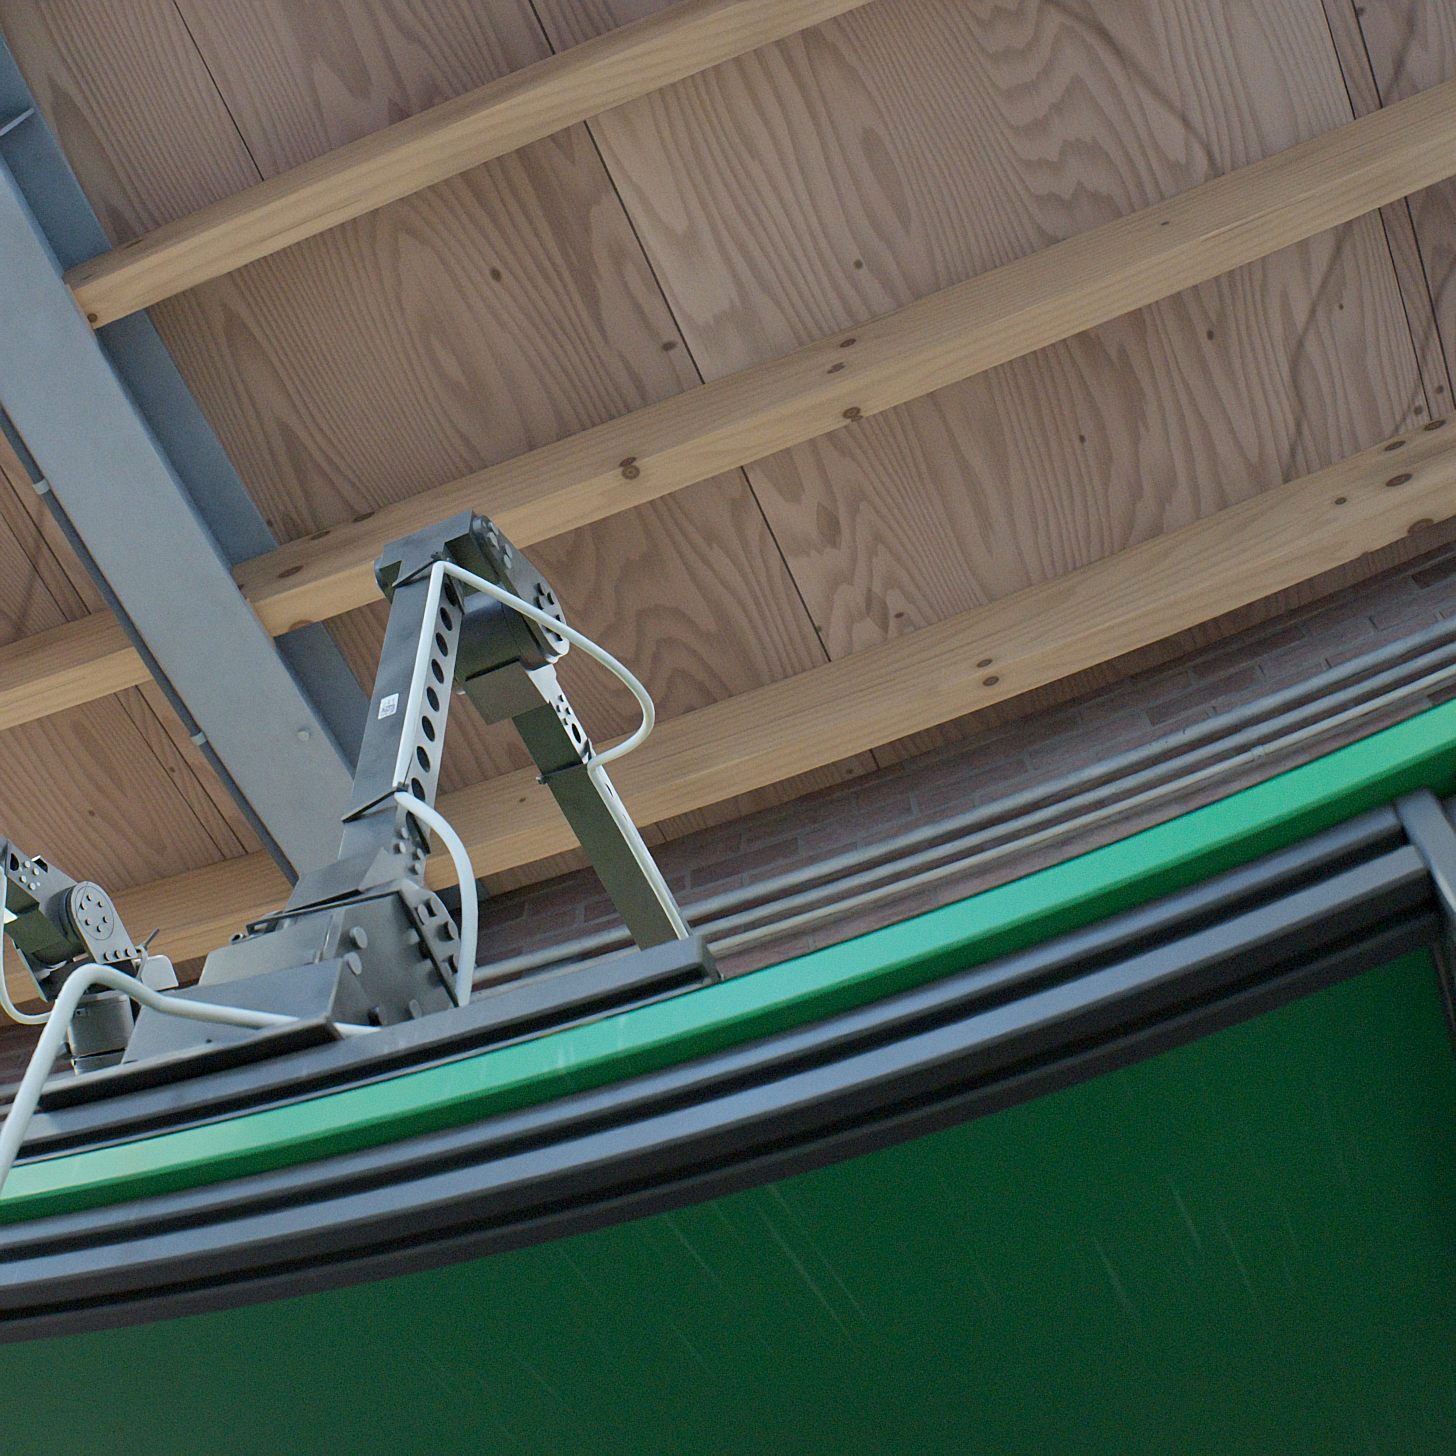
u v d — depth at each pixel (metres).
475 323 2.650
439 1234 0.459
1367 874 0.415
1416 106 2.470
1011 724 2.885
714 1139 0.437
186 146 2.556
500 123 2.341
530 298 2.635
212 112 2.538
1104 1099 0.476
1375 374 2.674
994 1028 0.427
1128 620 2.606
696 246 2.605
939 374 2.464
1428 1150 0.490
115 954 1.251
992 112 2.532
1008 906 0.457
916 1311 0.513
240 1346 0.525
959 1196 0.491
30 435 2.474
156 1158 0.497
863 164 2.560
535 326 2.651
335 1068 0.528
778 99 2.528
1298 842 0.438
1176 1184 0.491
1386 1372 0.538
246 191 2.554
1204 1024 0.423
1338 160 2.421
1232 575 2.580
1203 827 0.449
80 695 2.667
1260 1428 0.548
